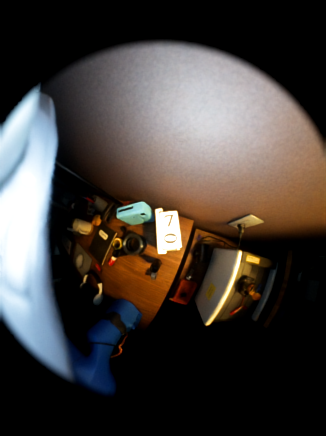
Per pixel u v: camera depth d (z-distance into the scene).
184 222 0.330
